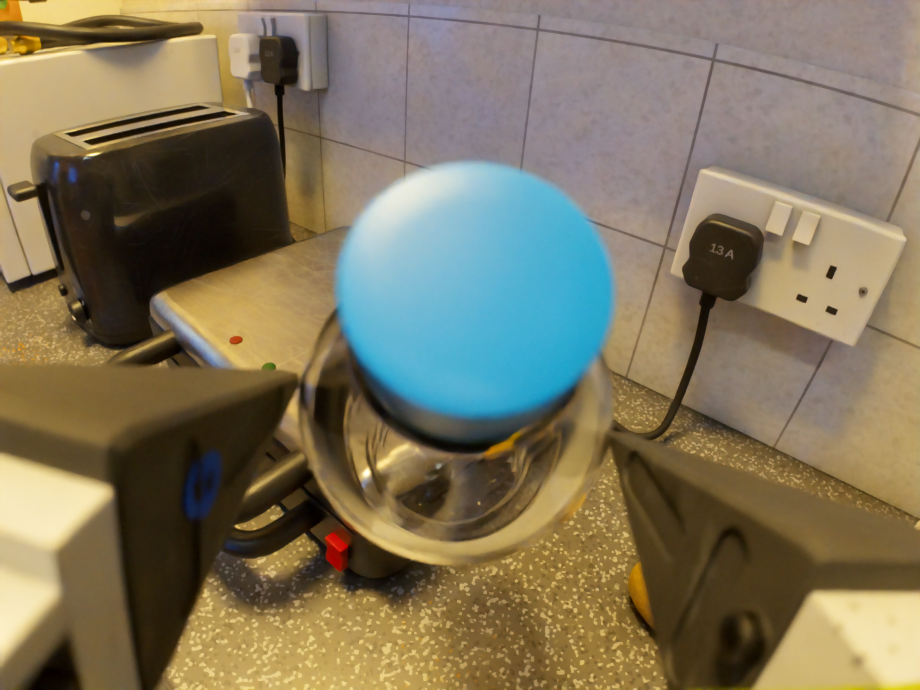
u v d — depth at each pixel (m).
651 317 0.460
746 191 0.336
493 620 0.295
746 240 0.328
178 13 0.722
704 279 0.357
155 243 0.449
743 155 0.356
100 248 0.414
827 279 0.324
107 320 0.450
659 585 0.072
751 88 0.333
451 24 0.455
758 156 0.350
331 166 0.643
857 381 0.366
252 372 0.086
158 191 0.433
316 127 0.630
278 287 0.387
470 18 0.441
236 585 0.295
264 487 0.251
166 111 0.515
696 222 0.367
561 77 0.416
